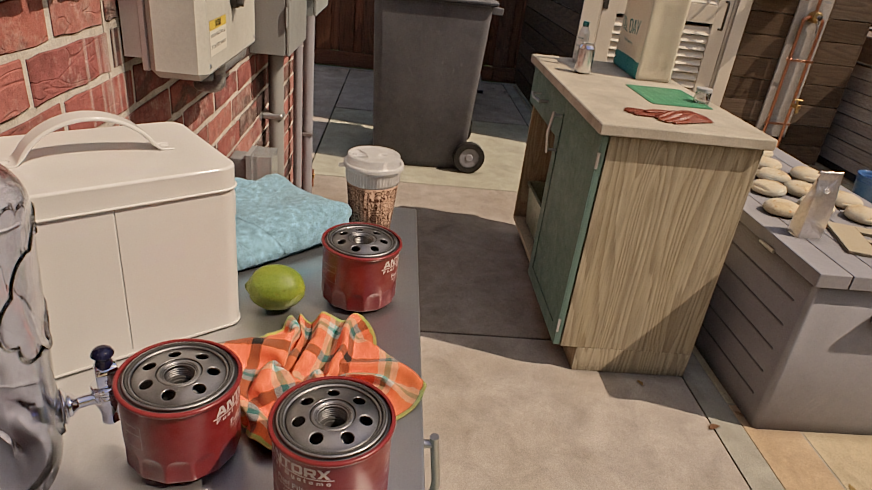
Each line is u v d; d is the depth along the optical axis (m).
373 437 0.480
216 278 0.695
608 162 1.875
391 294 0.798
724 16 4.261
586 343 2.180
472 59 3.668
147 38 1.064
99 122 1.019
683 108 2.102
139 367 0.526
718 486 1.806
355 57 6.455
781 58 4.417
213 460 0.526
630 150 1.860
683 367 2.245
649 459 1.873
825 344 1.895
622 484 1.774
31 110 0.831
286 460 0.469
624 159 1.872
